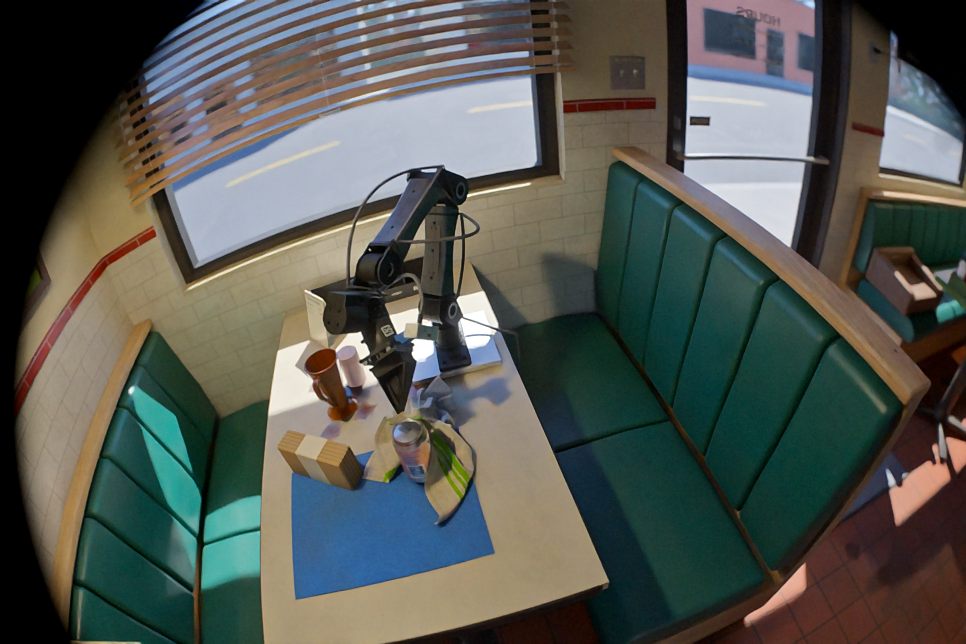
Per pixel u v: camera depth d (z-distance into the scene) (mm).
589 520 1128
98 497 708
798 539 840
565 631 1371
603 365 1494
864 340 624
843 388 672
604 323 1660
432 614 705
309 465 853
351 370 1042
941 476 1539
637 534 1088
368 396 1056
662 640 1005
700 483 1180
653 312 1274
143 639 666
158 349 1136
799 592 1348
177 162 851
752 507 988
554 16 924
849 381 656
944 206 1745
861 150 1469
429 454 840
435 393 1007
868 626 1193
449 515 822
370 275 797
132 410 943
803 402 781
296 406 1053
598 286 1599
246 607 974
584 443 1303
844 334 664
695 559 1024
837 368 679
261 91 835
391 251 798
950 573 1219
